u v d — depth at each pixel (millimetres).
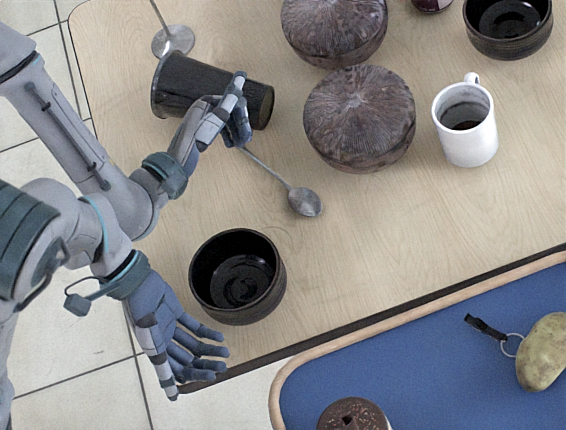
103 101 2006
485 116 1798
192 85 1874
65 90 3017
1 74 1574
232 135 1775
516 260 1714
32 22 3146
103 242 1533
